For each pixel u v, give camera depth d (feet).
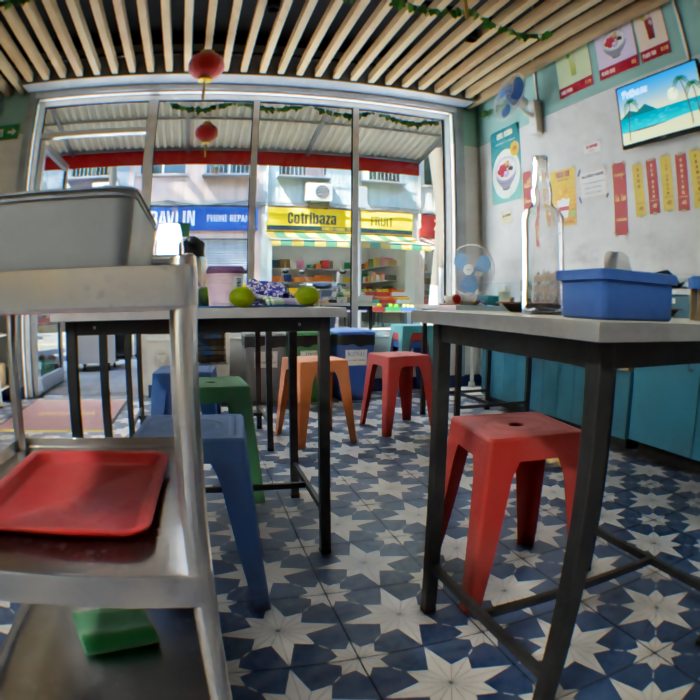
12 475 2.370
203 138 15.822
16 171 11.588
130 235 1.928
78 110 14.062
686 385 6.851
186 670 2.413
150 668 2.376
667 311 2.254
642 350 2.216
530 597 3.242
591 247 10.821
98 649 2.382
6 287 1.353
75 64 10.241
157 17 10.568
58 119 14.081
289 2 8.770
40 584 1.443
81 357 17.741
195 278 1.564
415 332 13.952
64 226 1.787
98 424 9.987
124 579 1.531
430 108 14.747
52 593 1.457
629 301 2.191
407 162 20.727
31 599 1.434
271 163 19.218
